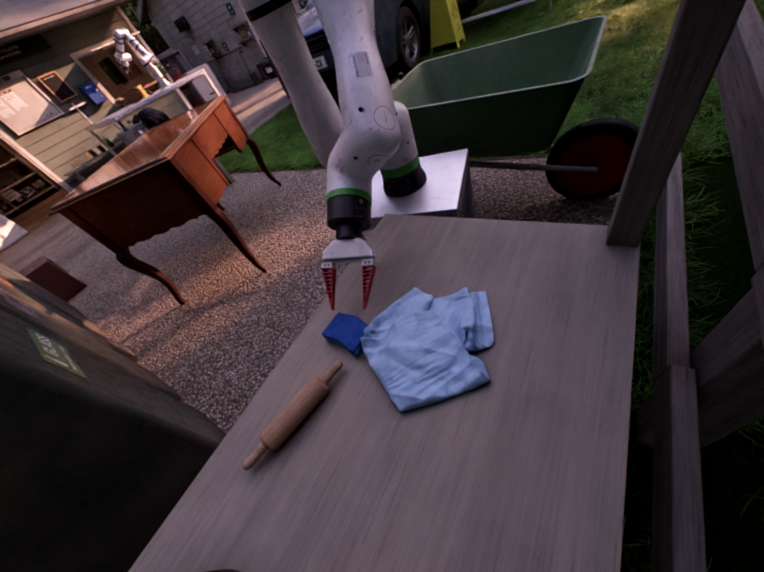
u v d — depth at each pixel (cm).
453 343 50.7
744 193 41.3
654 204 47.6
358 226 63.0
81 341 111.2
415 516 39.3
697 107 36.9
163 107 627.0
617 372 42.5
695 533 39.9
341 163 59.2
